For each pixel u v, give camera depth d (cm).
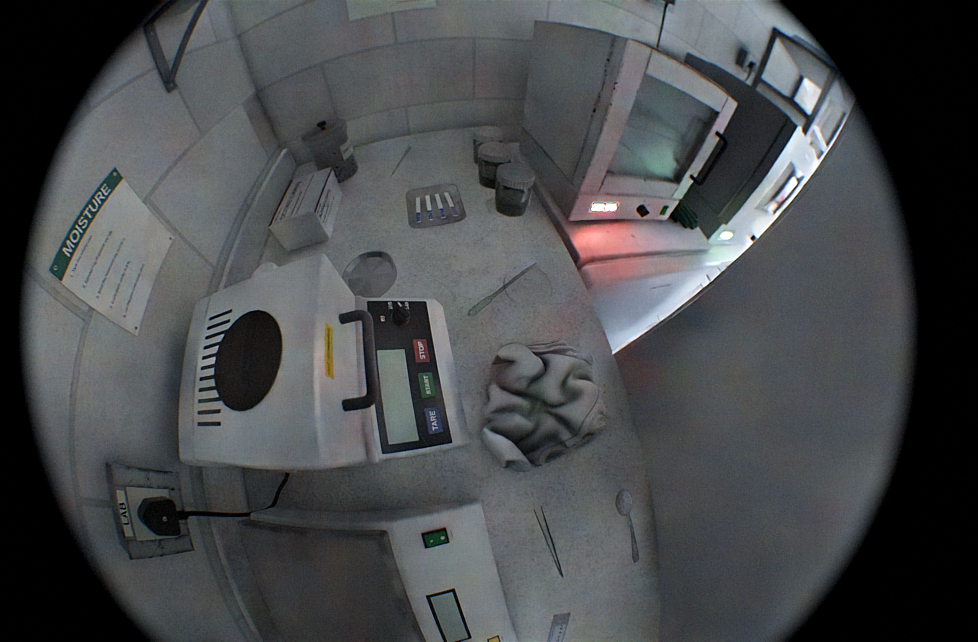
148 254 15.2
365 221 47.0
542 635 17.5
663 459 29.5
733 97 24.9
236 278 35.7
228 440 14.7
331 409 18.6
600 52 21.0
